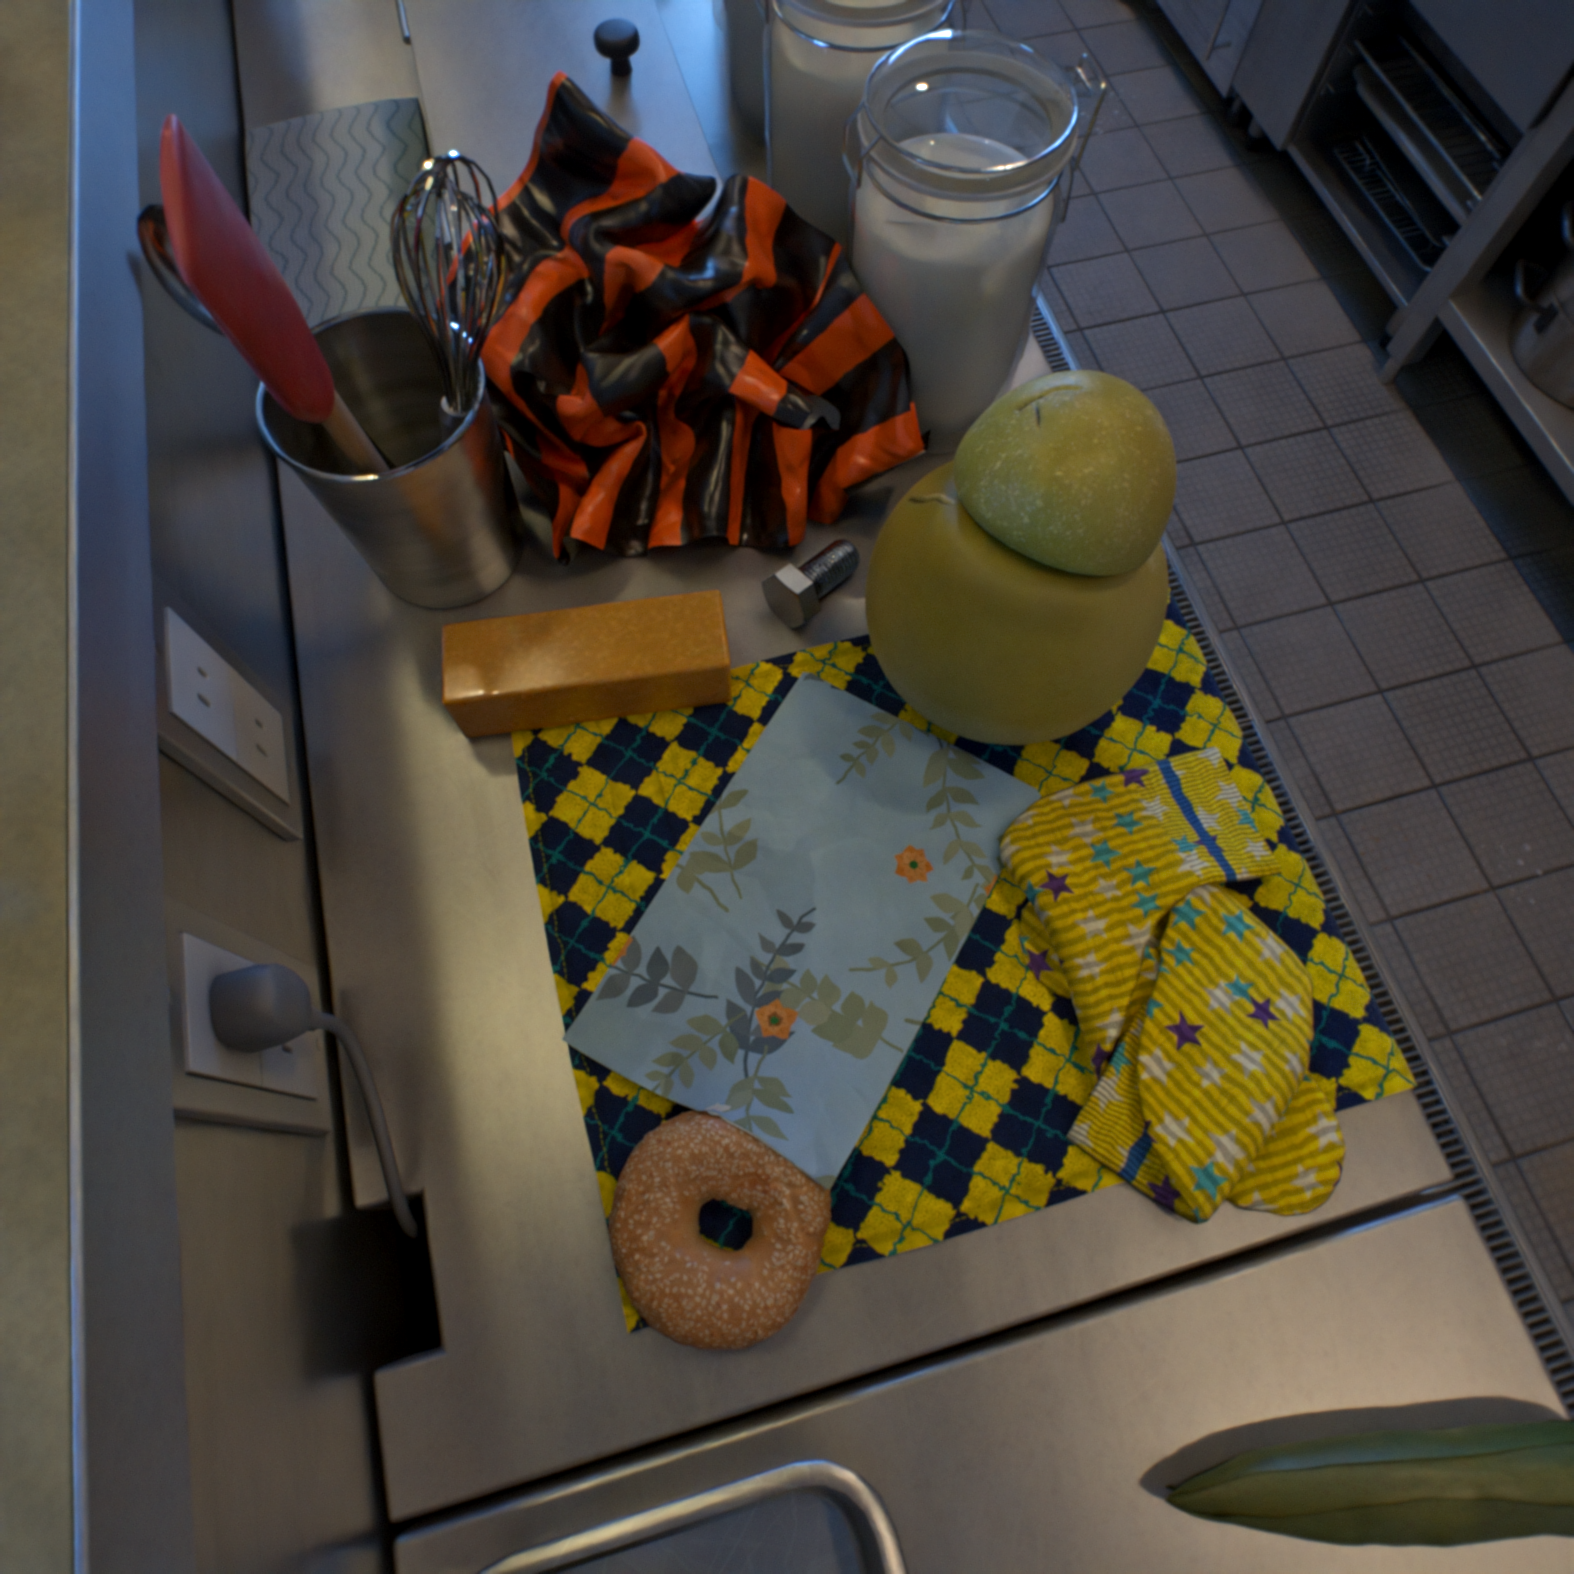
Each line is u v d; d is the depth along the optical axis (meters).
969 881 0.462
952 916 0.455
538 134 0.476
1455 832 1.321
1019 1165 0.416
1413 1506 0.343
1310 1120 0.418
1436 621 1.446
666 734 0.493
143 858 0.292
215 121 0.619
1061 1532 0.369
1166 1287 0.404
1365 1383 0.387
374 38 0.707
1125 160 1.824
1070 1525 0.370
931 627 0.405
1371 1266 0.403
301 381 0.338
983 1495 0.373
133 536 0.336
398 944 0.455
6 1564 0.202
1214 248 1.740
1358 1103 0.424
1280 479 1.544
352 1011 0.444
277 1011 0.333
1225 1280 0.401
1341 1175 0.416
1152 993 0.426
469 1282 0.402
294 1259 0.359
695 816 0.476
